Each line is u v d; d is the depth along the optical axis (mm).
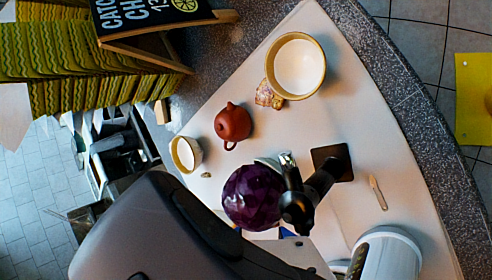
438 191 309
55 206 1715
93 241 65
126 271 58
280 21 434
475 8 639
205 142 660
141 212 63
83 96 449
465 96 770
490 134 714
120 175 2337
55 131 2037
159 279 55
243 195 417
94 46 430
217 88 590
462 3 673
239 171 461
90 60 415
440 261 309
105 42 351
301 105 444
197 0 458
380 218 383
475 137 768
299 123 456
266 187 423
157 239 59
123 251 60
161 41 564
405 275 254
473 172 803
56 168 1884
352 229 426
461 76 763
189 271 54
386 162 359
